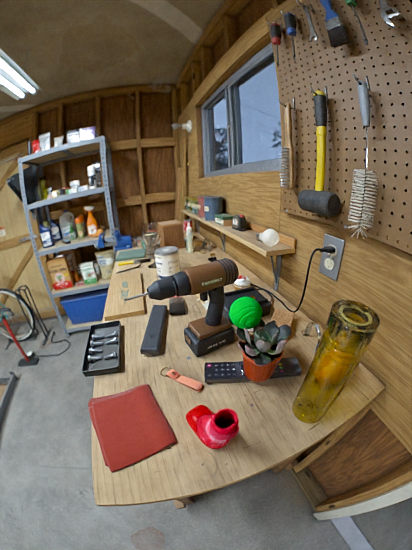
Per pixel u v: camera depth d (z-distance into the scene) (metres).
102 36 0.548
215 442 0.259
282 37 0.291
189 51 0.921
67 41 0.465
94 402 0.364
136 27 0.545
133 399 0.379
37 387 1.246
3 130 1.083
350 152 0.323
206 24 0.589
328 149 0.377
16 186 1.193
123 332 0.594
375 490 0.256
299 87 0.363
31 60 0.471
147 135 1.763
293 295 0.685
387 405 0.320
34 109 1.135
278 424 0.321
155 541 0.428
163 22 0.539
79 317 1.875
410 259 0.273
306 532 0.397
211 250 1.254
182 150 1.731
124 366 0.473
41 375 1.368
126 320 0.649
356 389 0.352
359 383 0.364
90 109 1.435
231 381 0.419
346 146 0.326
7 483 0.452
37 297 2.009
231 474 0.243
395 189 0.268
